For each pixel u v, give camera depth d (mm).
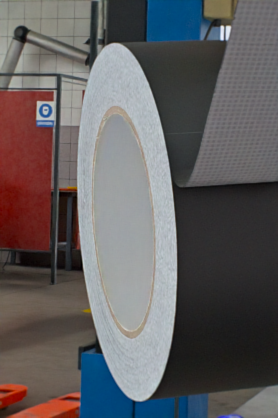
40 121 11613
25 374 6686
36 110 11647
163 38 3642
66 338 8094
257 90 330
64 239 13710
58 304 9998
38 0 13748
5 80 13464
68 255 13063
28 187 11690
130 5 3687
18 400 5743
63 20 13658
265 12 311
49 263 13773
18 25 13832
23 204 11711
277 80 329
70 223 13048
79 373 6772
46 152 11624
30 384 6392
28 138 11680
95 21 12010
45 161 11629
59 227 13726
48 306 9834
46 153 11624
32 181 11676
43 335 8198
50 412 5286
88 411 3741
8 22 13870
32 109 11660
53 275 11608
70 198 13042
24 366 6944
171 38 3635
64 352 7498
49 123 11584
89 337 8173
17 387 5842
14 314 9262
